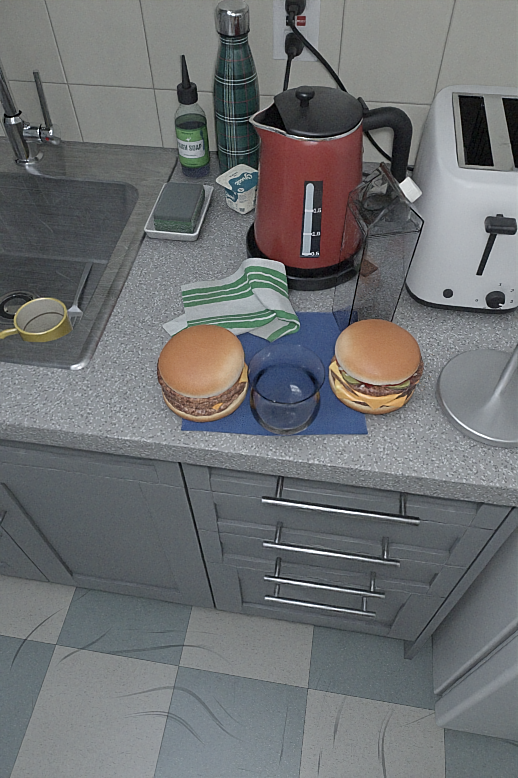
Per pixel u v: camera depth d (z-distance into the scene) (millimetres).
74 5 903
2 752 1273
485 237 694
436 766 1242
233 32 799
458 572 930
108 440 692
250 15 874
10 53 978
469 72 888
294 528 918
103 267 1125
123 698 1333
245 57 830
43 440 719
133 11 896
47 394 725
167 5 882
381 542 903
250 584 1158
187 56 936
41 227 1099
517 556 878
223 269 860
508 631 893
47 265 1132
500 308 772
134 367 748
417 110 945
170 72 960
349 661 1371
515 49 853
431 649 1384
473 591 1081
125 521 1006
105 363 754
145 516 975
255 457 669
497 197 659
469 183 659
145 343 773
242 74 839
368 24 858
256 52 914
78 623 1436
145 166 1027
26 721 1309
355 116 694
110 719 1308
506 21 828
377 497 792
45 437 712
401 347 656
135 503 940
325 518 854
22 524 1075
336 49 892
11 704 1330
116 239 1092
